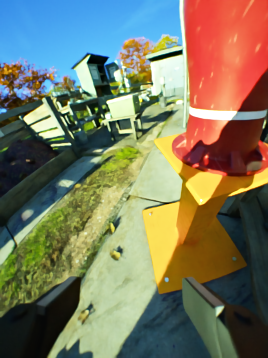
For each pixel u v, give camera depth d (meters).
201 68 0.124
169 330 0.311
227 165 0.164
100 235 0.691
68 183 1.297
